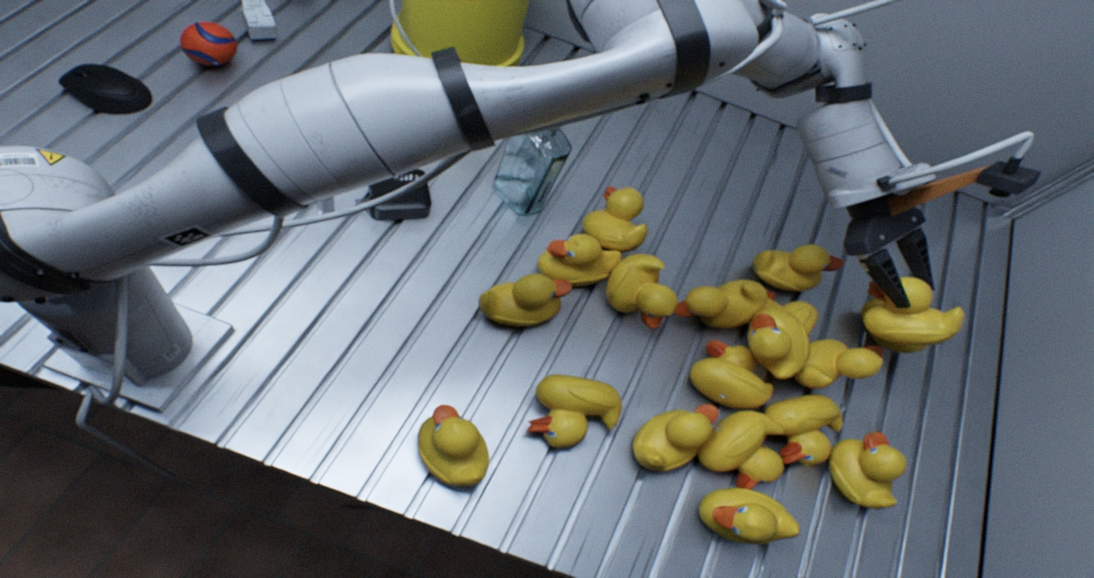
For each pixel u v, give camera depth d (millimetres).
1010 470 823
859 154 684
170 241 443
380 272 823
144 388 687
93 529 1284
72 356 648
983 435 874
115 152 835
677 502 762
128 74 899
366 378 753
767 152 1063
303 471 690
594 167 976
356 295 801
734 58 434
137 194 412
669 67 419
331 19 1025
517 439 751
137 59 915
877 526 781
